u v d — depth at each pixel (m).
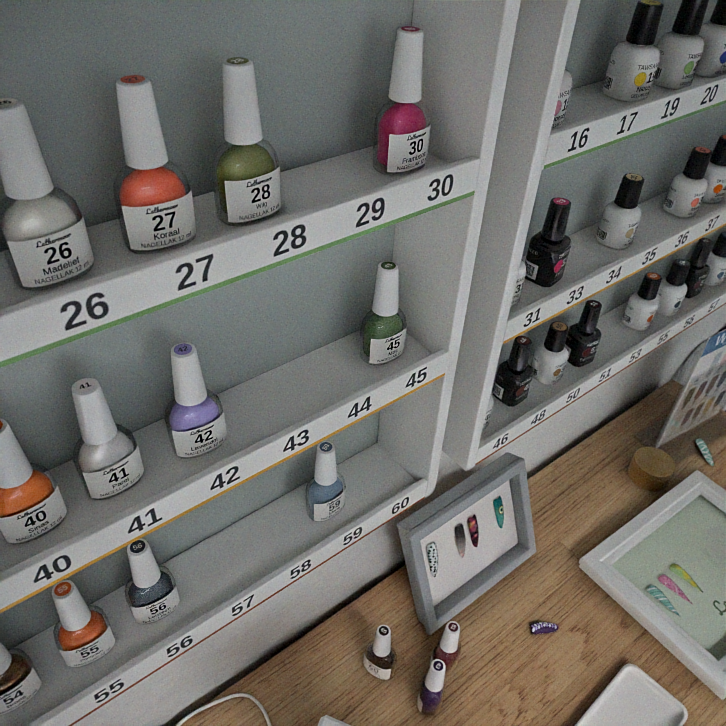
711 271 0.869
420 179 0.379
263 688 0.718
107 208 0.348
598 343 0.734
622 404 1.083
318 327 0.502
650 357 1.044
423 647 0.760
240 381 0.481
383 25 0.393
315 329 0.501
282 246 0.341
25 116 0.265
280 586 0.533
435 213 0.453
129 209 0.312
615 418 1.052
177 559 0.542
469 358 0.569
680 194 0.690
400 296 0.523
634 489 0.946
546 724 0.703
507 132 0.445
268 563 0.543
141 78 0.290
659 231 0.677
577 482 0.951
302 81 0.379
